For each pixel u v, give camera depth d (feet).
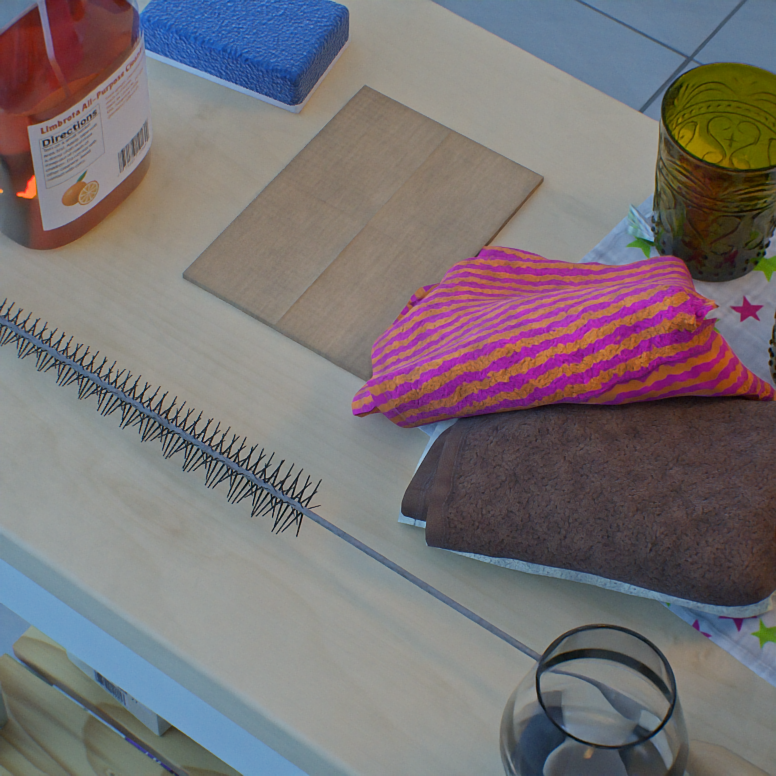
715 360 3.433
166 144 4.064
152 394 3.710
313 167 4.021
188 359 3.758
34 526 3.540
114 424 3.669
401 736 3.328
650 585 3.334
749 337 3.821
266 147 4.067
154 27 4.127
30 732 4.879
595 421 3.444
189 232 3.934
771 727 3.357
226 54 4.087
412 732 3.333
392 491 3.603
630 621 3.465
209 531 3.544
